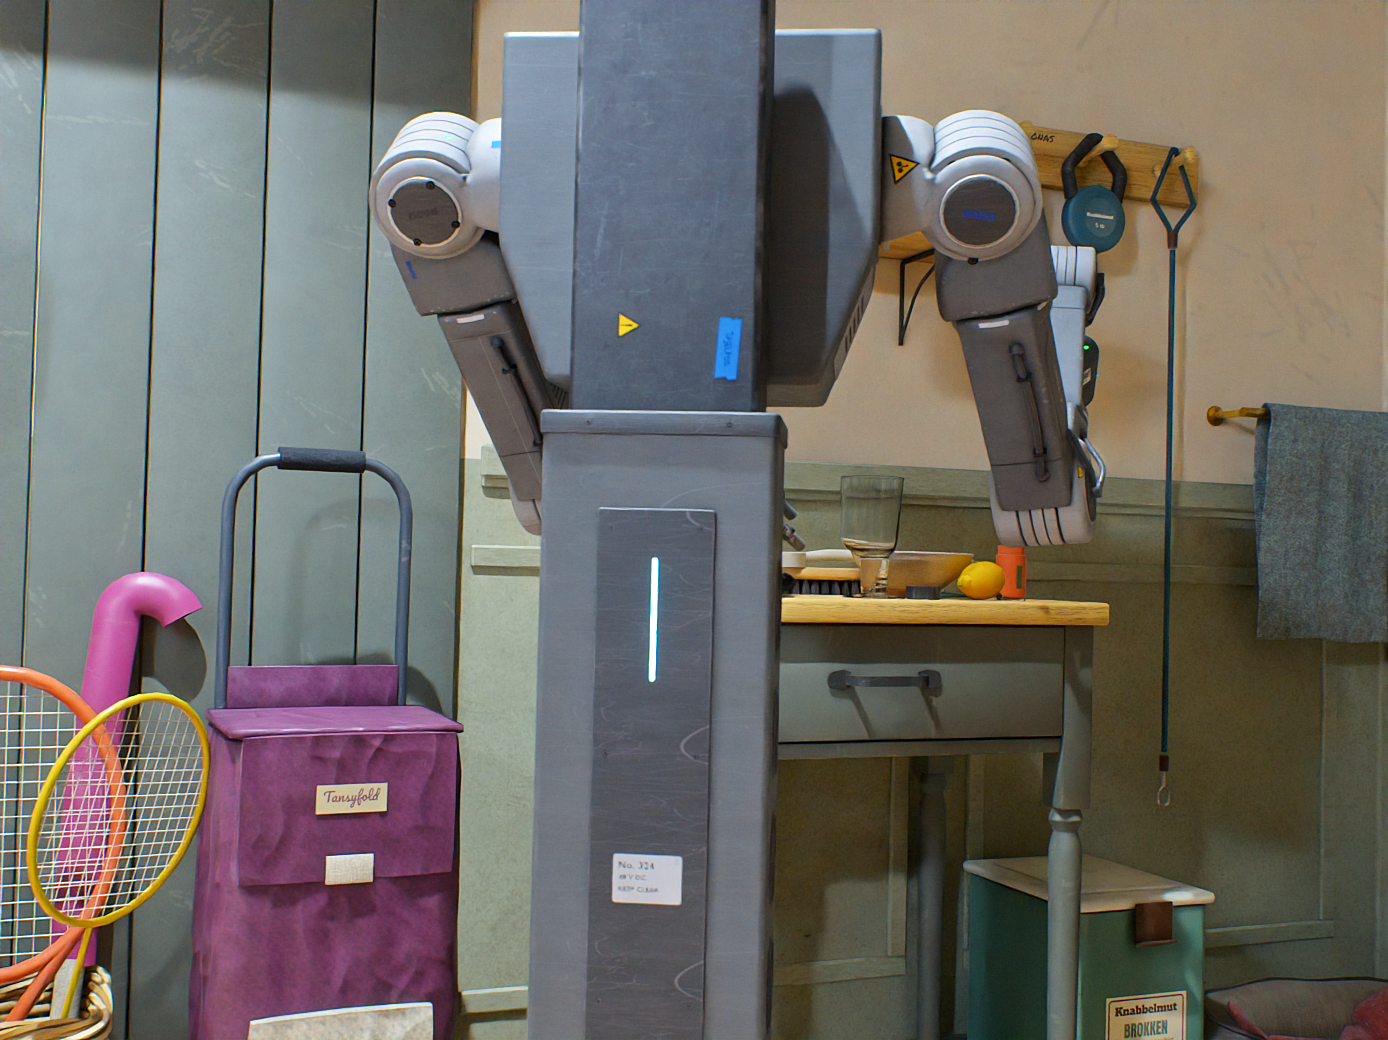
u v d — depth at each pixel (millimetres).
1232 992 2353
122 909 1616
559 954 1022
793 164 1143
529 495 1448
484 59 2043
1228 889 2488
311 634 1929
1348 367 2600
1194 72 2487
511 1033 2036
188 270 1881
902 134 1208
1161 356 2454
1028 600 1973
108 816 1788
